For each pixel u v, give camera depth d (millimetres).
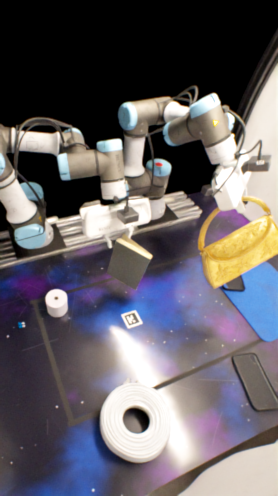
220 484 495
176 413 713
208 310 919
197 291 968
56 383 755
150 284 981
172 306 925
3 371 771
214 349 831
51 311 867
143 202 769
